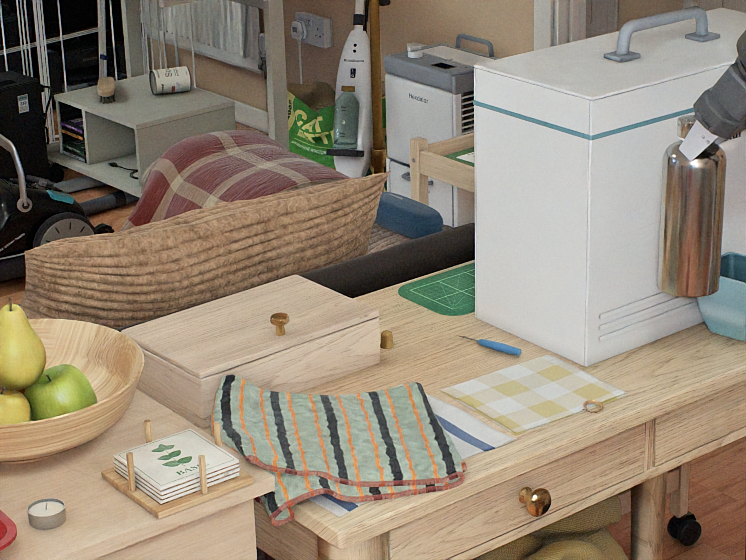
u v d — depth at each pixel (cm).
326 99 518.8
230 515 178.6
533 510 195.0
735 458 345.3
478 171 218.8
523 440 194.0
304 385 207.3
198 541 176.9
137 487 175.8
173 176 314.1
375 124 323.8
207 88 590.2
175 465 176.0
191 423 191.3
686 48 219.2
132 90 511.7
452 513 191.0
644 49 219.2
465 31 473.5
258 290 219.0
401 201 280.5
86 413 176.1
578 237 206.8
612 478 207.0
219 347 202.6
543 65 213.0
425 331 223.5
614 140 203.3
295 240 246.7
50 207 442.2
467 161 299.1
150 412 194.1
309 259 249.9
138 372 183.6
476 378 209.4
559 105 203.6
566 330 212.9
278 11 467.6
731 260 222.4
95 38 606.9
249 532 180.9
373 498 181.6
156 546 173.6
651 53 217.2
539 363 212.8
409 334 222.7
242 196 299.9
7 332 180.4
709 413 215.5
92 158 504.8
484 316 225.4
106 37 605.3
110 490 177.2
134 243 232.2
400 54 459.8
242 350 201.6
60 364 187.7
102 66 586.1
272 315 205.0
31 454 176.3
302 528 189.7
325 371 208.9
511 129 211.6
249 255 242.9
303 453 185.1
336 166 481.7
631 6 594.2
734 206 221.0
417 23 489.4
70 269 225.6
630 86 203.0
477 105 215.6
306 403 197.6
